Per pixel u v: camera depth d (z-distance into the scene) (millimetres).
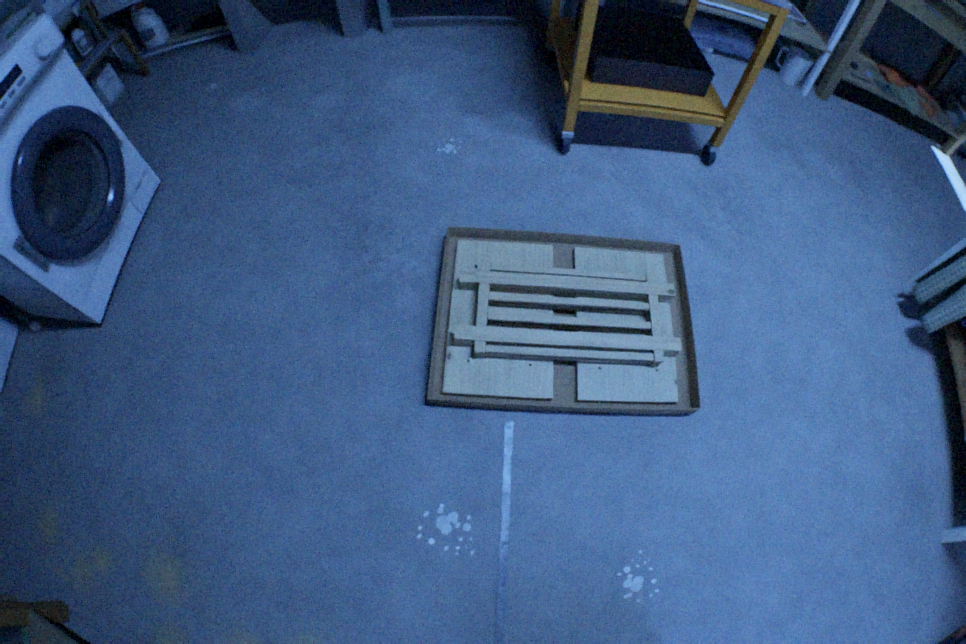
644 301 1096
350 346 1079
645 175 1308
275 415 1005
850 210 1288
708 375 1040
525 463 964
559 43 1291
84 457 926
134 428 974
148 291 1153
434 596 840
